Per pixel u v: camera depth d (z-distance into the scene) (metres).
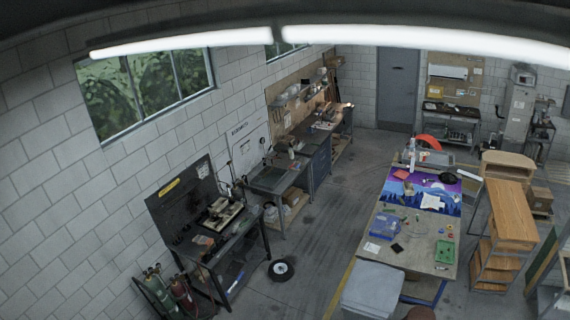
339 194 4.772
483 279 2.663
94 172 2.058
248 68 3.696
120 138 2.323
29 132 1.520
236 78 3.520
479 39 0.511
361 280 2.308
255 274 3.484
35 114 1.545
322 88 5.592
